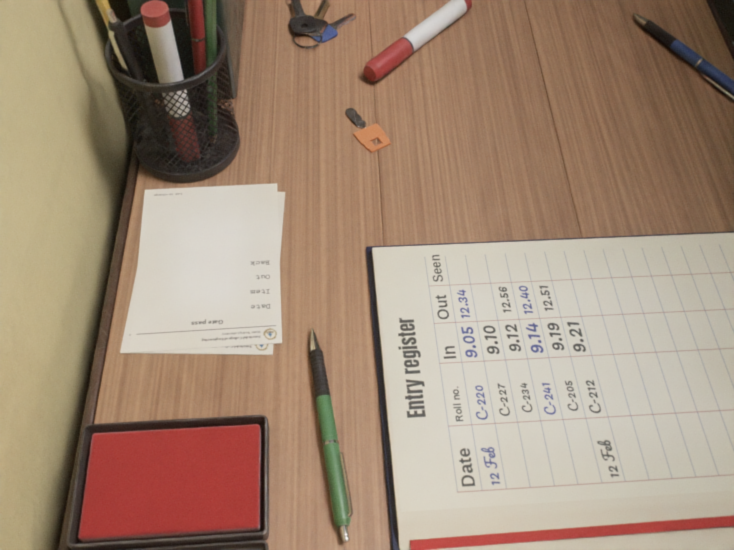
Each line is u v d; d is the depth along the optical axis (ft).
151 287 1.738
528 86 2.160
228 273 1.766
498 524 1.439
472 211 1.898
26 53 1.471
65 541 1.422
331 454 1.499
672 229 1.885
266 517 1.407
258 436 1.503
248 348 1.659
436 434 1.527
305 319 1.708
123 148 2.145
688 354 1.648
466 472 1.485
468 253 1.782
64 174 1.670
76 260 1.740
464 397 1.575
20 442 1.417
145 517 1.406
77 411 1.731
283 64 2.181
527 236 1.859
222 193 1.900
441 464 1.493
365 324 1.705
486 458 1.502
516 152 2.015
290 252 1.810
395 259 1.766
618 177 1.977
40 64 1.541
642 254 1.796
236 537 1.390
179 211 1.864
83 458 1.469
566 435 1.535
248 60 2.186
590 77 2.190
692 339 1.670
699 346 1.660
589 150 2.027
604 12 2.360
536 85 2.164
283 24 2.280
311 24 2.250
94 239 1.873
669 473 1.497
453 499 1.455
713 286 1.751
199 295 1.729
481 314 1.689
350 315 1.717
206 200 1.886
